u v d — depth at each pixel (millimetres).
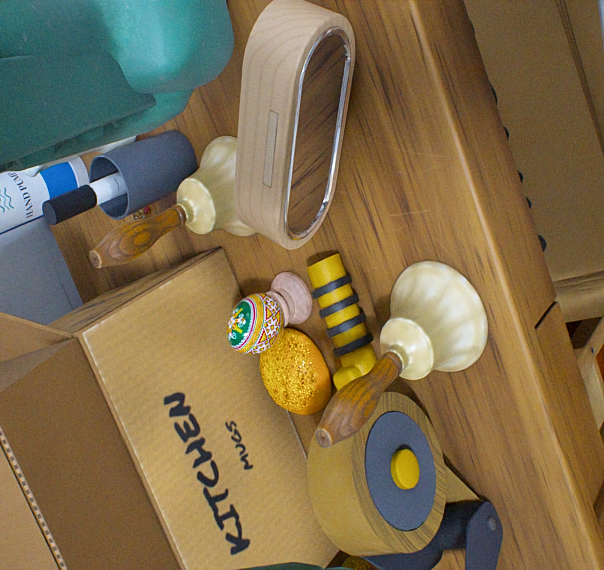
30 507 720
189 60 62
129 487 548
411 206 521
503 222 566
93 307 689
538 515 549
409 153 506
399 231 535
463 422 562
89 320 578
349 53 492
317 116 493
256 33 464
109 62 59
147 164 601
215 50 66
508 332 508
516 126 1007
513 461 546
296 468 683
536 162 1008
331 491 500
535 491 543
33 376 483
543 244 1045
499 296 502
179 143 633
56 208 552
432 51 472
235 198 521
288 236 523
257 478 647
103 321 562
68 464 488
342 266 569
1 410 444
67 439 496
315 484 512
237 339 568
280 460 670
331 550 698
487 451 558
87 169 757
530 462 536
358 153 533
